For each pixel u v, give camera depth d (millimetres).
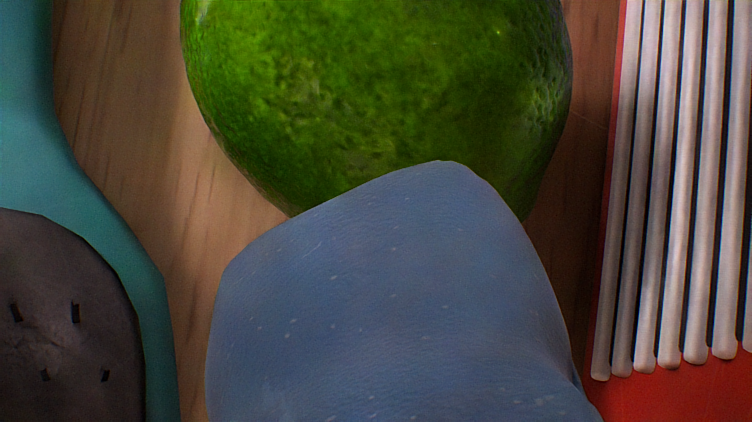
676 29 172
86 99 179
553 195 197
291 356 62
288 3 138
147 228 177
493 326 60
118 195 177
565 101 156
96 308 153
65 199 159
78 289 153
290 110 142
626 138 182
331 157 143
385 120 140
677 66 171
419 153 142
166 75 183
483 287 63
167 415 159
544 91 148
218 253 179
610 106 204
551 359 60
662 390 155
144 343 159
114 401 151
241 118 147
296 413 55
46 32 166
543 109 149
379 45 137
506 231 68
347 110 139
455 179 73
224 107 148
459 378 52
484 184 74
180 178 180
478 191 73
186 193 180
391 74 138
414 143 141
